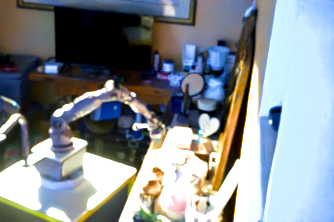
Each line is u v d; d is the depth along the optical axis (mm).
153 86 3676
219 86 3300
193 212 2043
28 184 2434
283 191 899
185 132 2865
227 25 3860
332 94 818
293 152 867
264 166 1198
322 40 787
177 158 2695
